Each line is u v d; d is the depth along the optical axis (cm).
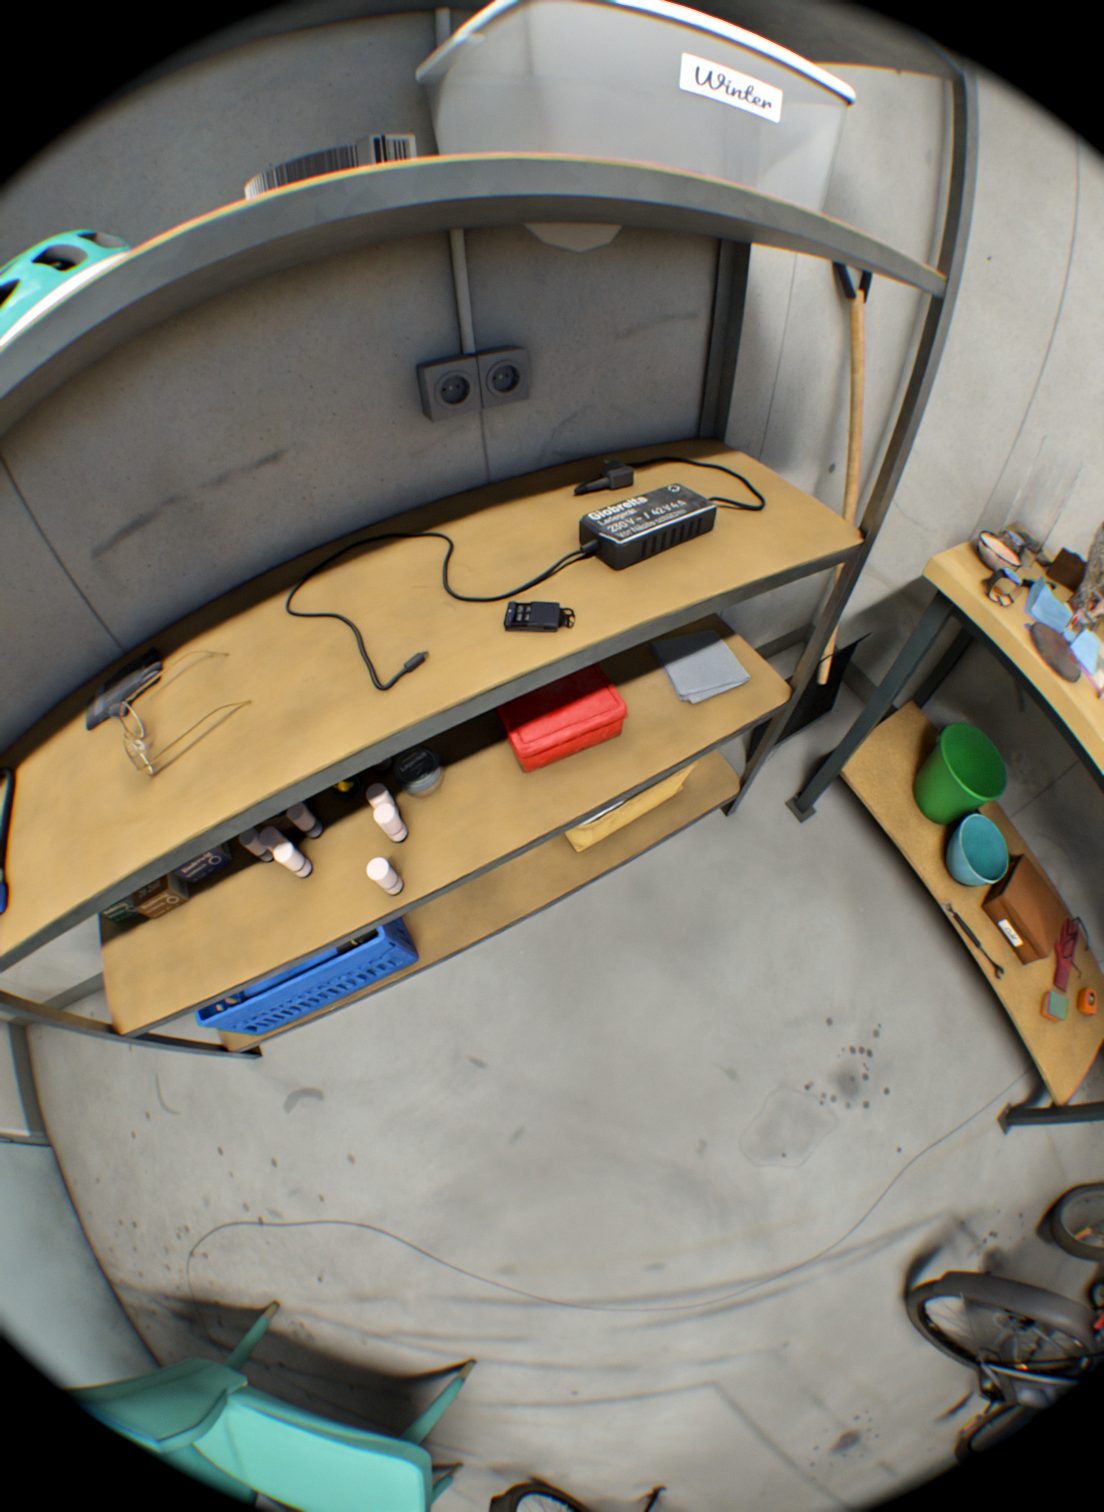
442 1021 108.9
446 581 54.3
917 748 121.9
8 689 41.3
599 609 51.6
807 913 120.7
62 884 34.4
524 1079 101.5
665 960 116.4
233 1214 73.5
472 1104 98.0
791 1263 69.8
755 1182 84.4
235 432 43.1
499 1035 107.3
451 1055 104.4
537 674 48.1
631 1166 89.3
